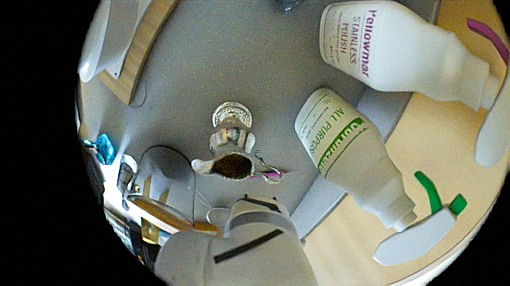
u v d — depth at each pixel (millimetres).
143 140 193
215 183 286
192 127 220
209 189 289
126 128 170
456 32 145
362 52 143
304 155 326
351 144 166
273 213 134
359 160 154
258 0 175
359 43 145
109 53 77
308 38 221
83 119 457
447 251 67
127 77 135
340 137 179
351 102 302
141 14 108
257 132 264
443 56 75
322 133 205
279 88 242
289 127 280
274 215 131
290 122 276
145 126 186
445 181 140
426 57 89
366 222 240
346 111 196
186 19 154
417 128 207
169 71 173
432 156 173
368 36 131
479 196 72
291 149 306
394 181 122
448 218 60
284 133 283
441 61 78
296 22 205
